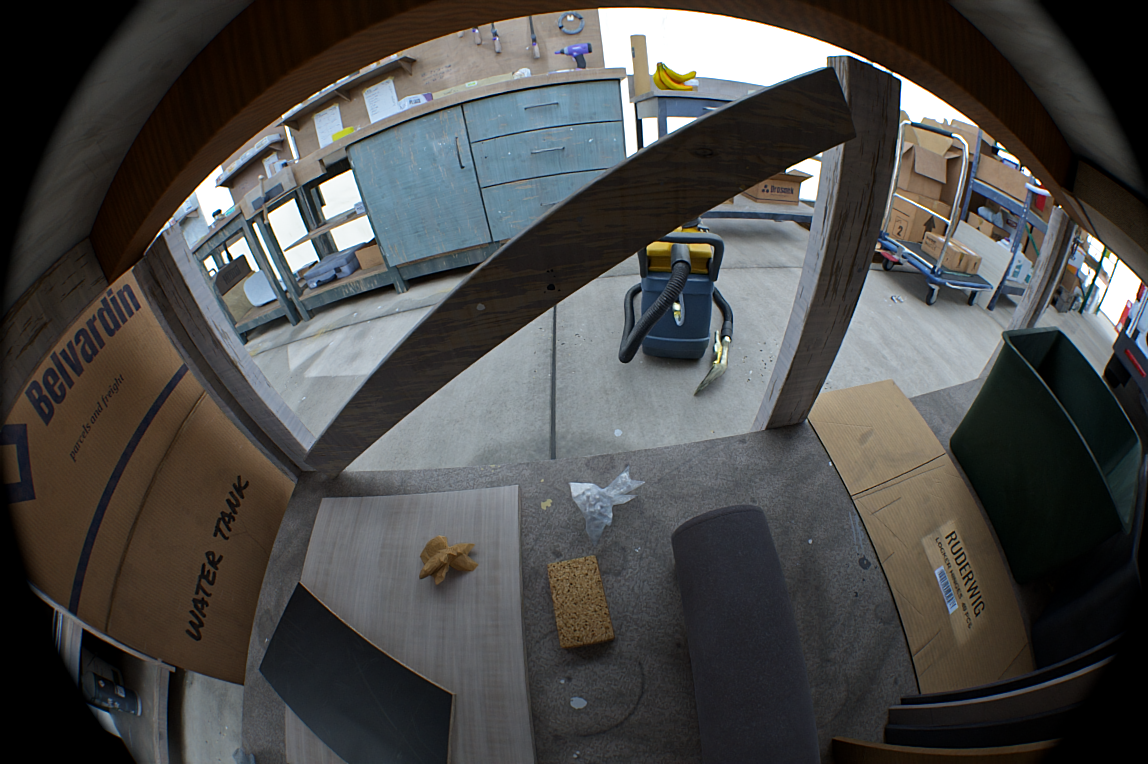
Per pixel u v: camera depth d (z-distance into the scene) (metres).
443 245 1.430
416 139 1.058
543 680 0.289
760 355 0.948
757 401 0.820
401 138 1.040
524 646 0.315
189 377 0.343
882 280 1.284
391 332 1.299
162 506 0.230
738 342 1.003
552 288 0.300
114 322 0.149
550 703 0.267
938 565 0.269
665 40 1.379
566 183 1.289
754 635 0.219
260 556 0.444
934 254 1.095
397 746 0.191
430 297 1.493
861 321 1.036
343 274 1.542
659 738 0.224
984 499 0.293
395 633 0.314
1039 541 0.141
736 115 0.193
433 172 1.179
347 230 2.107
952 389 0.498
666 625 0.328
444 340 0.330
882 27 0.074
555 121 1.091
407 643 0.306
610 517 0.445
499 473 0.515
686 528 0.329
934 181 1.109
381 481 0.516
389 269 1.489
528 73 1.266
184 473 0.302
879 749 0.094
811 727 0.144
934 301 1.069
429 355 0.341
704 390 0.870
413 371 0.355
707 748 0.169
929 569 0.272
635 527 0.430
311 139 1.276
